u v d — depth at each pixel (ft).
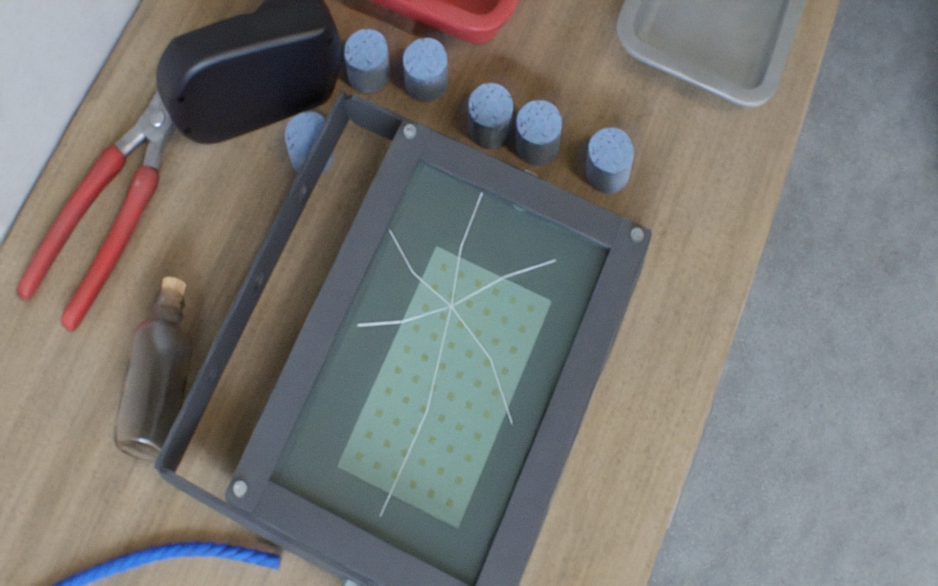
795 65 2.674
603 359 2.244
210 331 2.464
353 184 2.579
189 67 2.372
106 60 2.744
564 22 2.720
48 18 2.439
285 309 2.479
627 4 2.638
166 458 2.228
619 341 2.443
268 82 2.497
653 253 2.511
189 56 2.375
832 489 5.258
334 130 2.506
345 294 2.298
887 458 5.302
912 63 6.061
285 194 2.573
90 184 2.539
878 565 5.126
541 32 2.710
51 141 2.635
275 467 2.187
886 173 5.825
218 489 2.344
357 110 2.509
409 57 2.587
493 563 2.111
